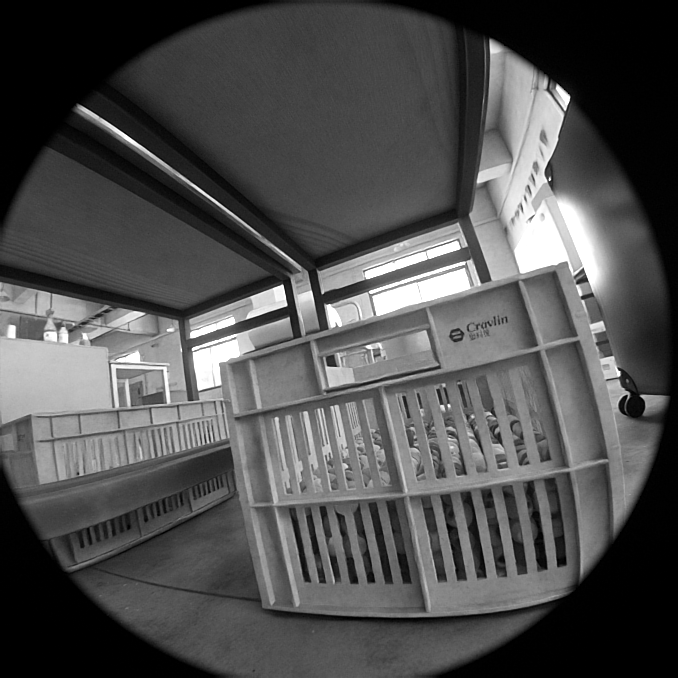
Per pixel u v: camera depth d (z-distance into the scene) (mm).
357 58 469
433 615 237
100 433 559
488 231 6047
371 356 2223
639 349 570
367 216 993
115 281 1032
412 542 253
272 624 281
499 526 235
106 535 520
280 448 399
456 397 258
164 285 1157
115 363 2133
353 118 602
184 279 1149
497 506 237
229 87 478
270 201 820
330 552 299
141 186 604
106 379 2023
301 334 1210
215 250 1001
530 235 3656
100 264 906
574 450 220
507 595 224
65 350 1791
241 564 431
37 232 674
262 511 318
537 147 3420
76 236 745
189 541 553
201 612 314
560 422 220
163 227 818
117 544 519
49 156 480
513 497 247
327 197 855
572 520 214
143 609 321
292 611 286
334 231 1044
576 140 571
